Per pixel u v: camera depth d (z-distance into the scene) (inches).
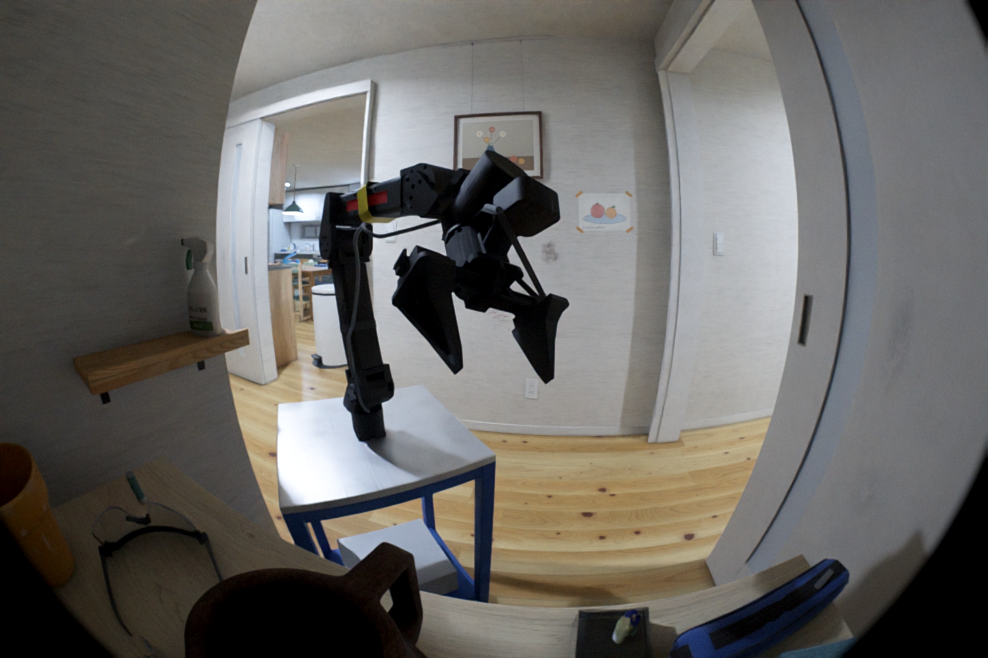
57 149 7.84
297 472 14.71
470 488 45.94
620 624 4.29
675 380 53.62
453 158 65.03
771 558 12.29
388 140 68.65
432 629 5.84
